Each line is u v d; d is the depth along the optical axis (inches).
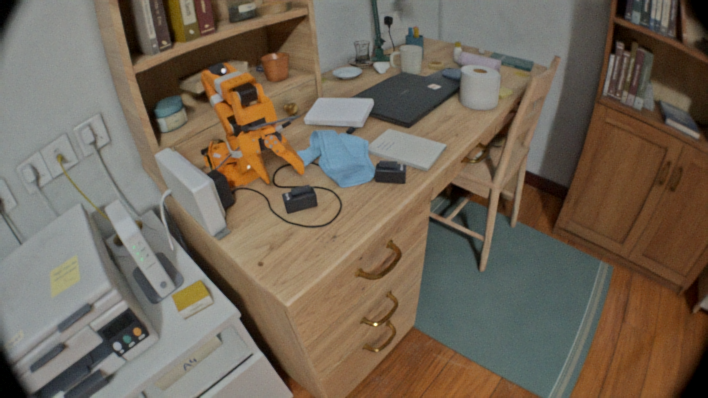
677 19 27.68
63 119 23.22
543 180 67.77
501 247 57.54
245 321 38.56
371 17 50.20
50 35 18.79
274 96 32.76
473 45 63.65
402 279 33.55
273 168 28.74
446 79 42.86
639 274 47.38
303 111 36.51
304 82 34.94
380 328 34.87
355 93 40.39
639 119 36.71
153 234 31.46
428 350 43.90
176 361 20.95
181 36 24.13
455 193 70.49
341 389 34.50
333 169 27.31
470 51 54.50
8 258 18.03
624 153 41.22
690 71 33.22
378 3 49.97
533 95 35.01
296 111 34.13
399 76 42.26
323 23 43.74
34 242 19.73
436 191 31.26
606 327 41.07
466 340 44.25
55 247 19.33
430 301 50.35
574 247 55.42
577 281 49.18
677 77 35.89
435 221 64.17
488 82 33.30
